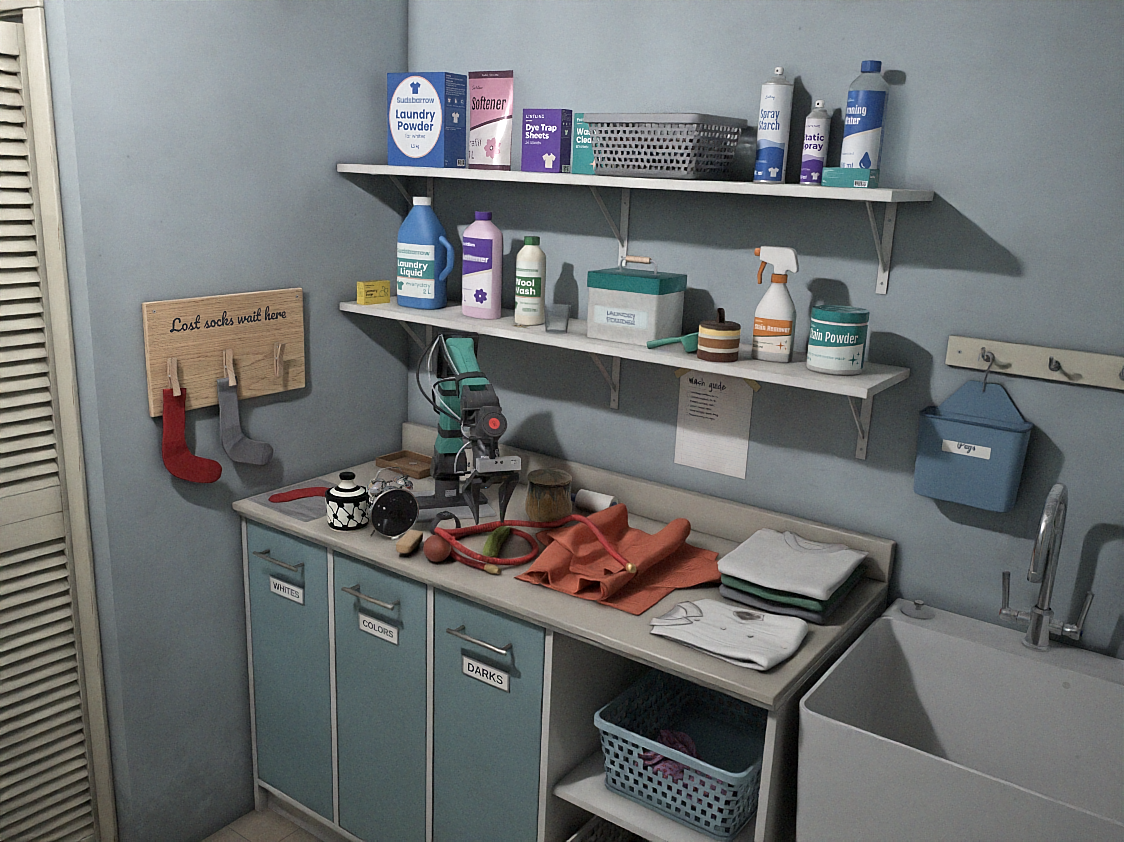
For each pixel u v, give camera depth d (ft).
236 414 7.811
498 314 8.013
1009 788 4.844
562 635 6.453
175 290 7.269
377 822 7.827
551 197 8.122
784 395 7.242
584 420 8.355
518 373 8.681
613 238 7.847
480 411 6.753
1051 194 5.970
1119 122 5.695
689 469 7.838
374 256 8.841
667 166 6.671
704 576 6.775
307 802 8.350
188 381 7.440
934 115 6.275
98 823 8.110
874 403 6.857
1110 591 6.195
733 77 7.011
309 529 7.509
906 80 6.334
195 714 8.132
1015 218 6.112
